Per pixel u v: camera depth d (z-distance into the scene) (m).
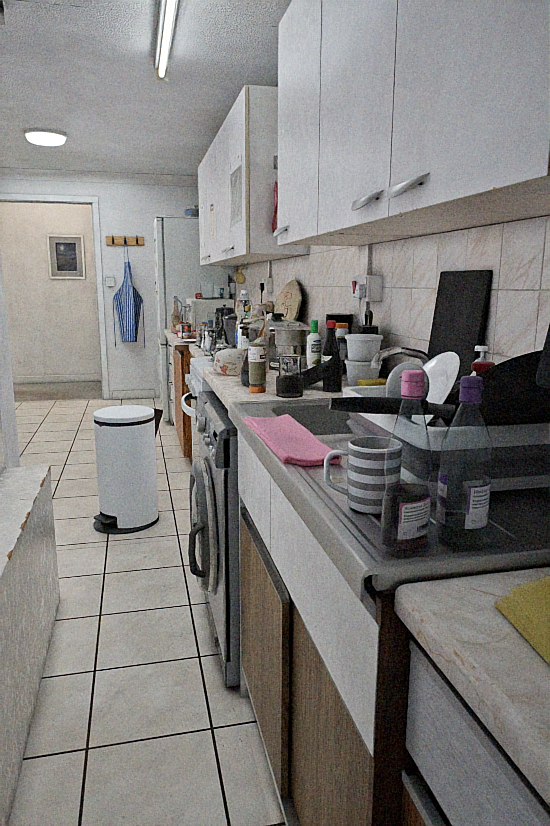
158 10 2.407
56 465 4.121
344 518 0.839
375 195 1.260
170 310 5.073
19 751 1.536
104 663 1.979
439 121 1.019
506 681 0.520
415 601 0.653
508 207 1.106
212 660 1.996
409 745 0.722
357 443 0.907
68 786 1.495
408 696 0.719
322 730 1.055
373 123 1.291
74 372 7.558
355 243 2.107
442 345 1.607
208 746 1.626
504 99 0.842
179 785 1.499
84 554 2.772
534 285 1.275
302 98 1.799
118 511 3.004
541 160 0.772
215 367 2.112
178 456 4.345
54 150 4.962
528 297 1.296
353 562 0.712
